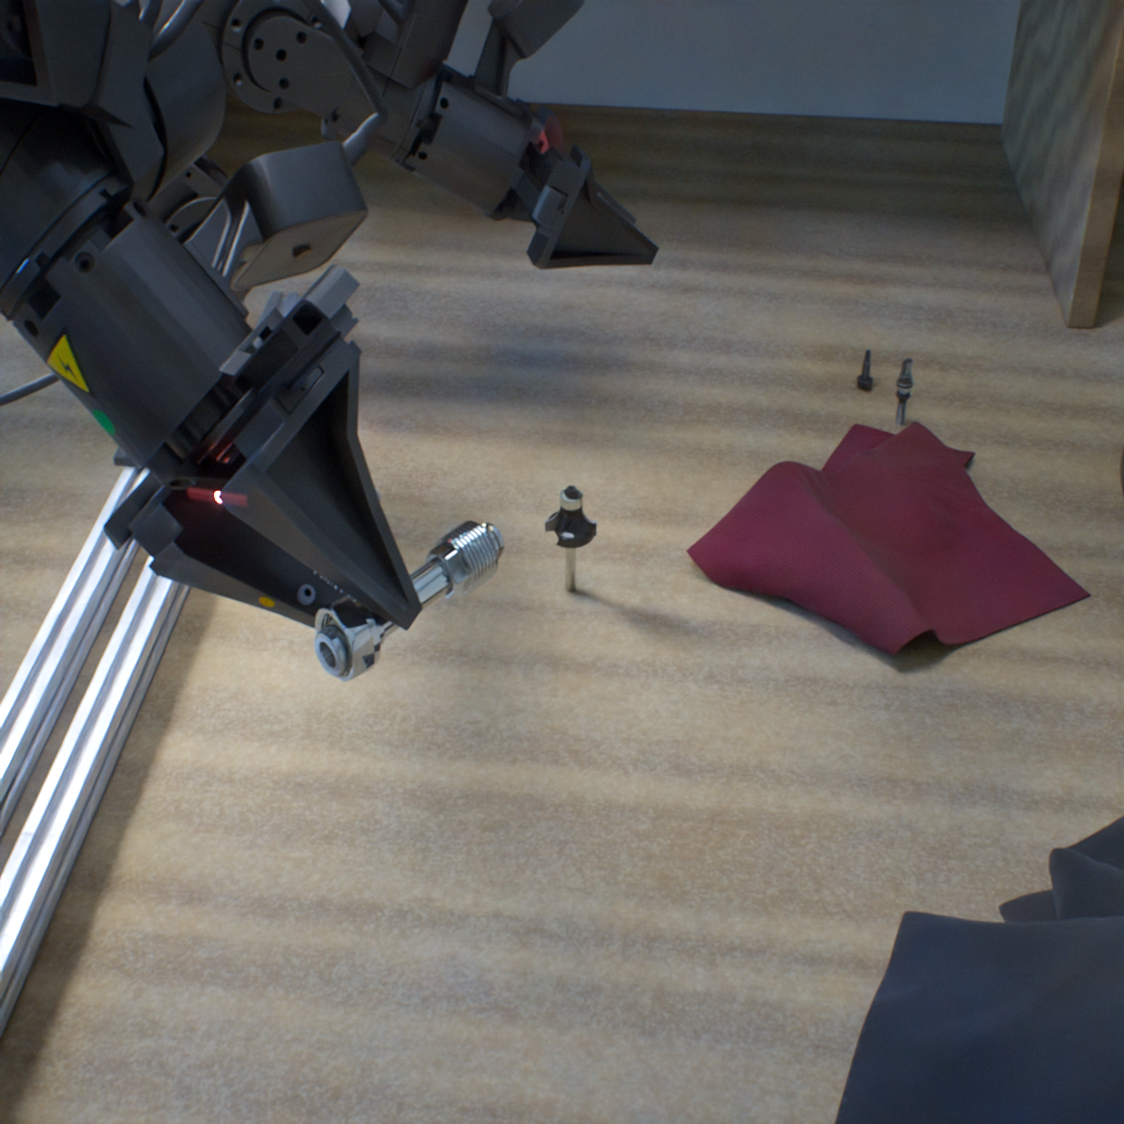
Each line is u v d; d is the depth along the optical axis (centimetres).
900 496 90.8
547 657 81.7
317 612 54.2
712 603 85.3
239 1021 63.8
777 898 69.2
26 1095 61.0
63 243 49.3
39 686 76.1
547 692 79.5
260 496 49.5
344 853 71.0
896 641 80.4
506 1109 60.8
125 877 69.7
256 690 79.4
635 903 68.9
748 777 75.0
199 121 55.8
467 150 88.3
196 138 56.0
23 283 49.6
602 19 141.5
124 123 50.2
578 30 142.2
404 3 83.3
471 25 142.8
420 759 75.7
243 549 54.7
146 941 66.9
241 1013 64.1
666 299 112.2
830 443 97.8
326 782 74.4
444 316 109.9
